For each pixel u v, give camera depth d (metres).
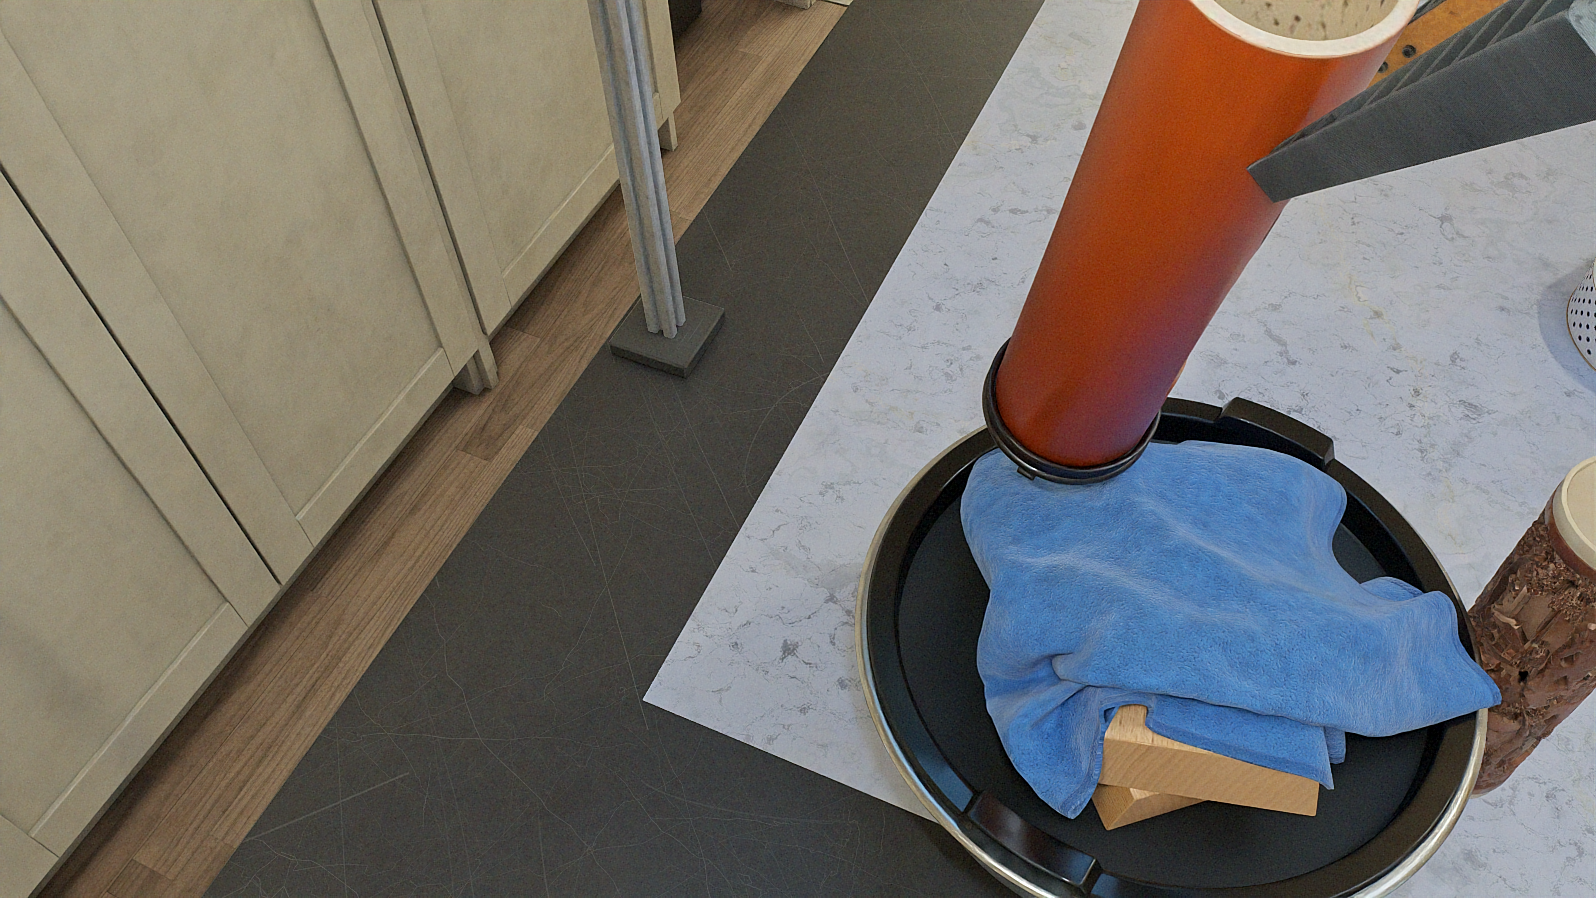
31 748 1.350
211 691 1.667
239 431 1.473
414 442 1.908
